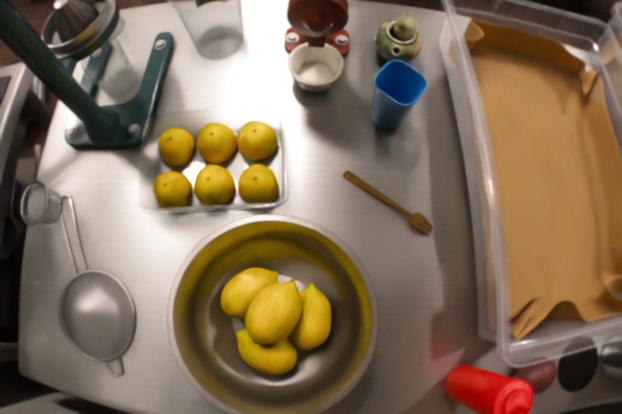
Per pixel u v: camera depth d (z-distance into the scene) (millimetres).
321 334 439
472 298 495
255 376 455
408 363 475
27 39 303
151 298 500
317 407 389
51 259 513
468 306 492
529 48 561
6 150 510
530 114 561
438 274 504
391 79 513
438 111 567
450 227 521
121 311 470
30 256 514
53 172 550
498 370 466
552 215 516
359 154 549
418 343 481
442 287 500
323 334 441
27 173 971
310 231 446
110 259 513
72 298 453
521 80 575
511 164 538
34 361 469
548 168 536
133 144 545
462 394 398
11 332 1069
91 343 444
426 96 574
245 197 509
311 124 562
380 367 474
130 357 478
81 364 472
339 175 541
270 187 503
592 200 521
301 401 413
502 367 467
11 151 591
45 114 643
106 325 452
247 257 490
